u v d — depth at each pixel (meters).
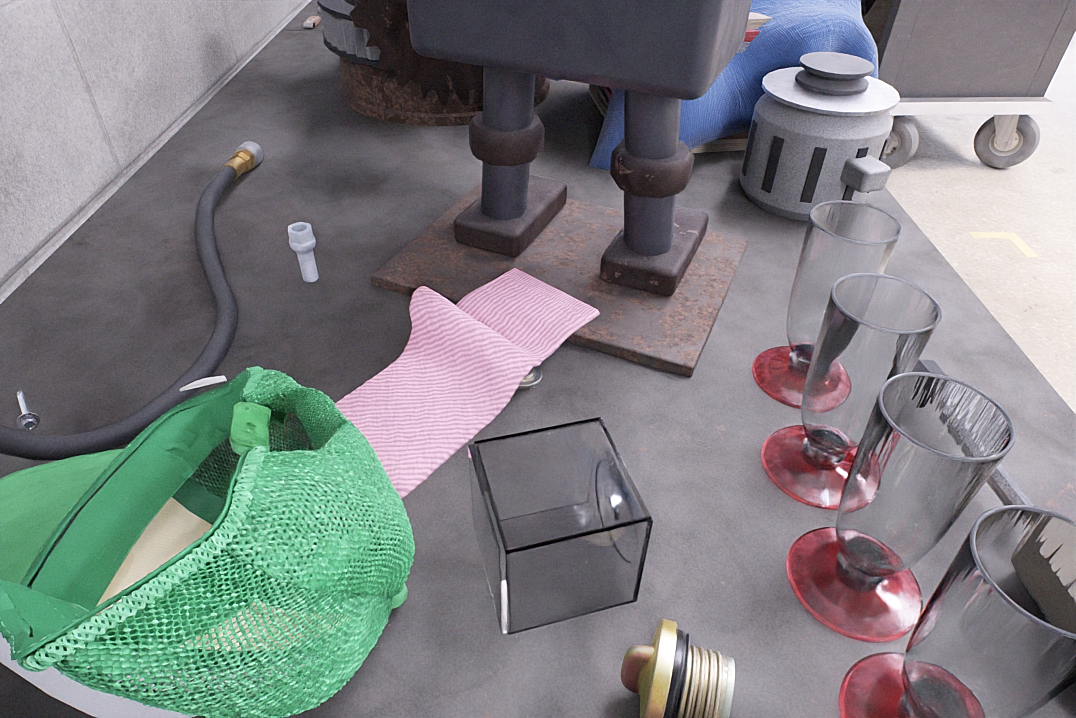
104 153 0.783
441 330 0.540
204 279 0.641
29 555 0.347
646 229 0.596
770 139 0.718
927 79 2.559
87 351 0.559
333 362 0.555
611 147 0.836
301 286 0.635
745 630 0.386
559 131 0.925
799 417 0.517
